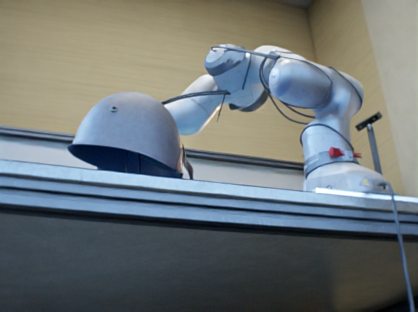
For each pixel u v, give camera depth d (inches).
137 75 110.26
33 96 100.70
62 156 92.99
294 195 42.85
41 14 108.31
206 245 50.51
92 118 51.17
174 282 61.24
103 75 107.59
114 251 50.50
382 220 45.81
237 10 126.59
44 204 35.88
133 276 58.18
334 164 50.36
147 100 53.04
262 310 77.87
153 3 119.05
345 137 52.83
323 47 126.46
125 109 51.31
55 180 36.73
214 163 103.34
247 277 61.31
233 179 103.45
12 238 46.12
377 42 108.09
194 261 54.65
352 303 78.67
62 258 51.56
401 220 46.37
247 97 66.54
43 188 36.28
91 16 112.20
